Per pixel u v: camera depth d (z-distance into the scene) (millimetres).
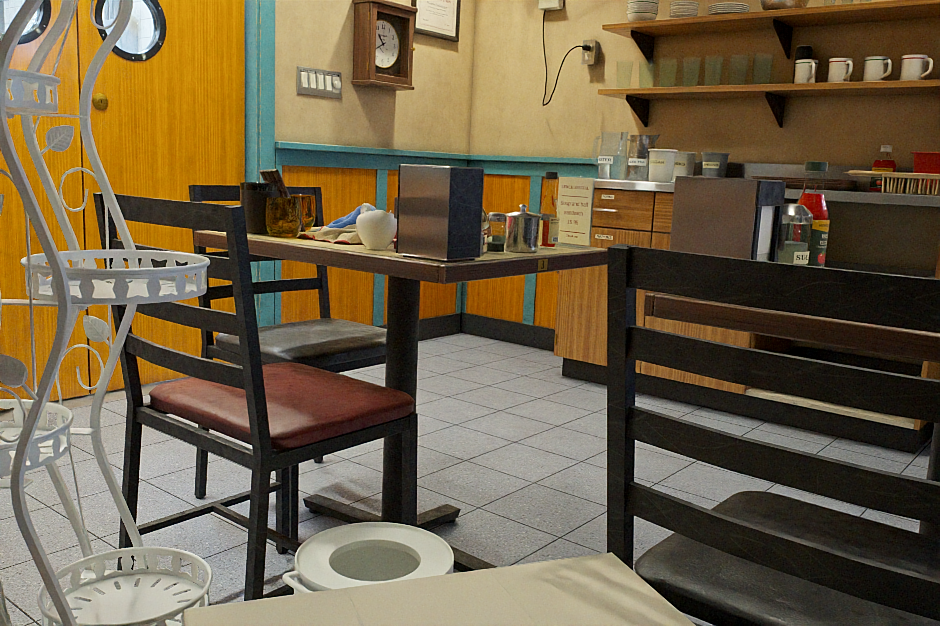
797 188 3245
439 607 782
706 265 790
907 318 679
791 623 867
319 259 1659
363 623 748
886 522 2331
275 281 2372
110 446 2655
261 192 1853
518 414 3209
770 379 767
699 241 1185
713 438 826
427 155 4292
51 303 868
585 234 1890
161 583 1102
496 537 2123
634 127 3965
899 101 3243
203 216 1307
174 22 3220
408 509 1678
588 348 3672
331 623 751
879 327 1020
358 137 3963
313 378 1739
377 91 4015
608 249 861
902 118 3242
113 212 1051
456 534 2129
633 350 874
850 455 2899
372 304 4179
